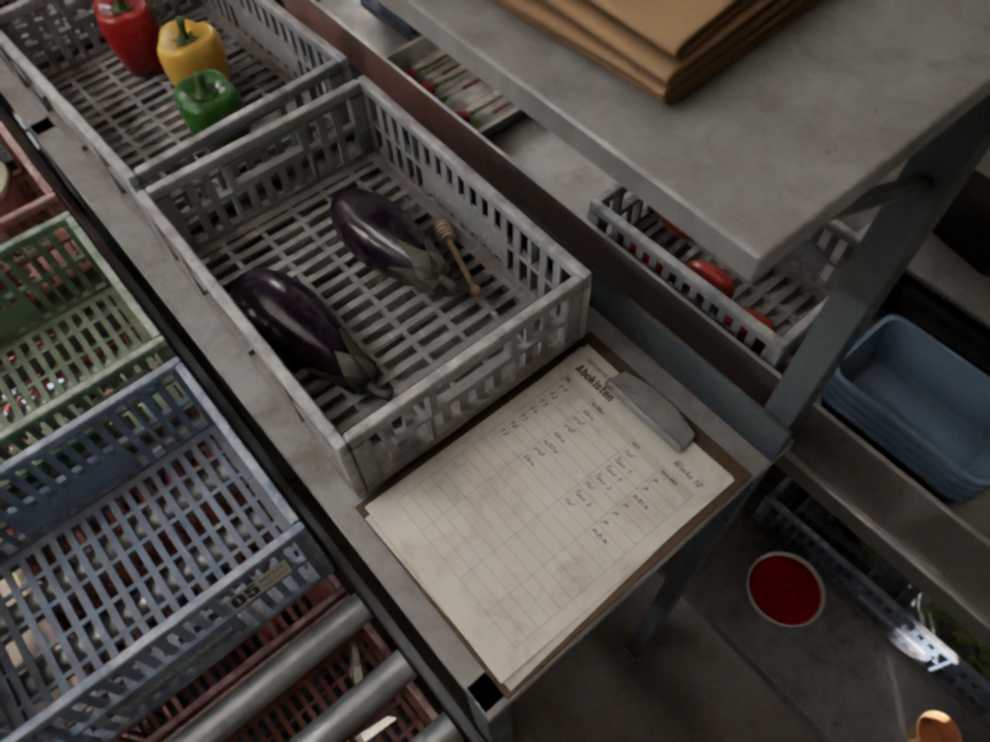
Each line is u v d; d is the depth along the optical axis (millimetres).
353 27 1348
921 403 877
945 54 333
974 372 829
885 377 896
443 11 361
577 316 785
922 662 1378
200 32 990
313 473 771
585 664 1617
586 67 337
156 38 1037
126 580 1323
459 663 671
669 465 757
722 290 966
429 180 906
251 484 1035
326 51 936
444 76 1268
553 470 759
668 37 298
